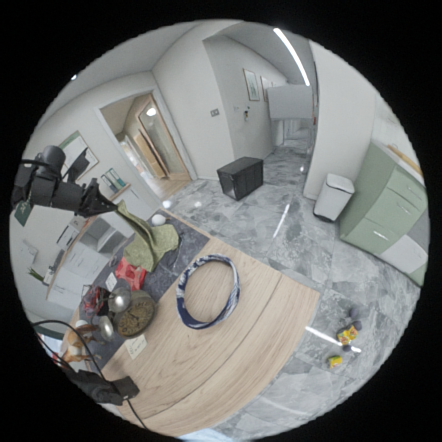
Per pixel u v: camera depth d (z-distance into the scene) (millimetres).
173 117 1411
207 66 540
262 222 1195
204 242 311
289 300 170
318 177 956
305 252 854
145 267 281
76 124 444
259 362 118
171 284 255
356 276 551
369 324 277
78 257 868
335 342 359
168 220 432
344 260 673
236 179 1267
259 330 154
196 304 213
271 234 1071
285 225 1085
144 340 174
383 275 398
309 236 928
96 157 902
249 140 1614
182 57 446
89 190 130
